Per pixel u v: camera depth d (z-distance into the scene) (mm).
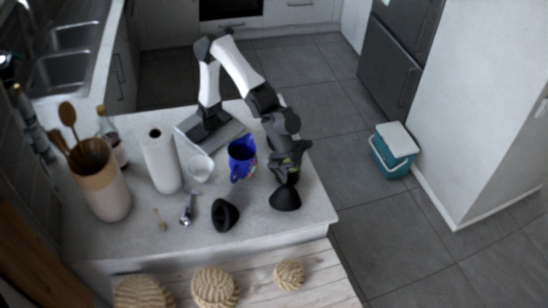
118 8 1876
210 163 1129
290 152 998
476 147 1917
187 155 1190
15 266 428
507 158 1781
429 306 1702
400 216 2185
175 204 1022
